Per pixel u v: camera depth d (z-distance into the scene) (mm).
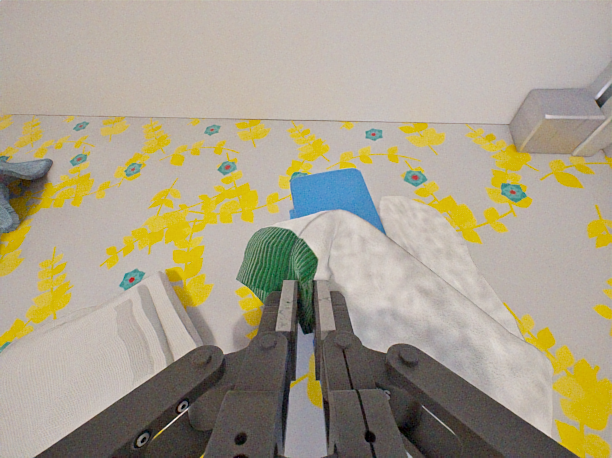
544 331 151
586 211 188
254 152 256
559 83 205
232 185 235
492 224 190
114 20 220
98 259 208
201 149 266
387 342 123
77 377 134
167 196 236
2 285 204
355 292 137
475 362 115
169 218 223
